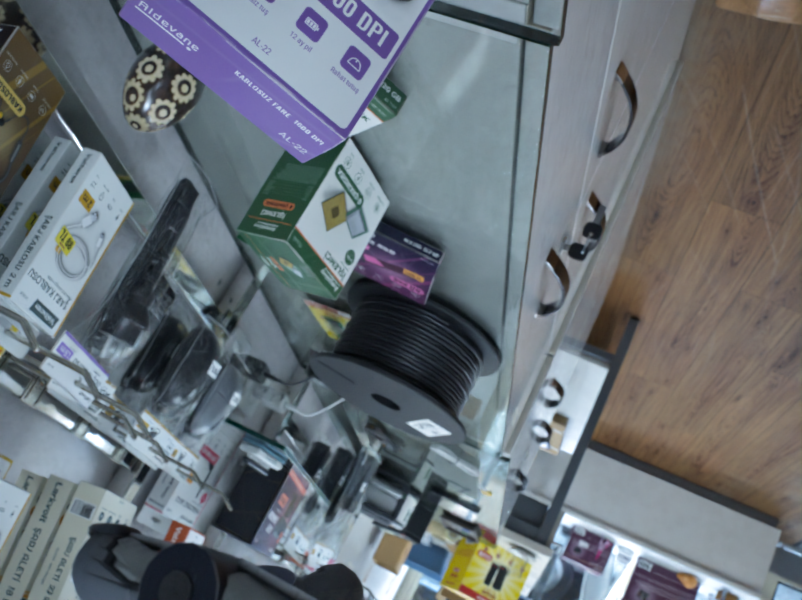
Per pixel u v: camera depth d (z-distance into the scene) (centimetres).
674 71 170.5
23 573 78.7
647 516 400.2
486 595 273.7
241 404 138.1
